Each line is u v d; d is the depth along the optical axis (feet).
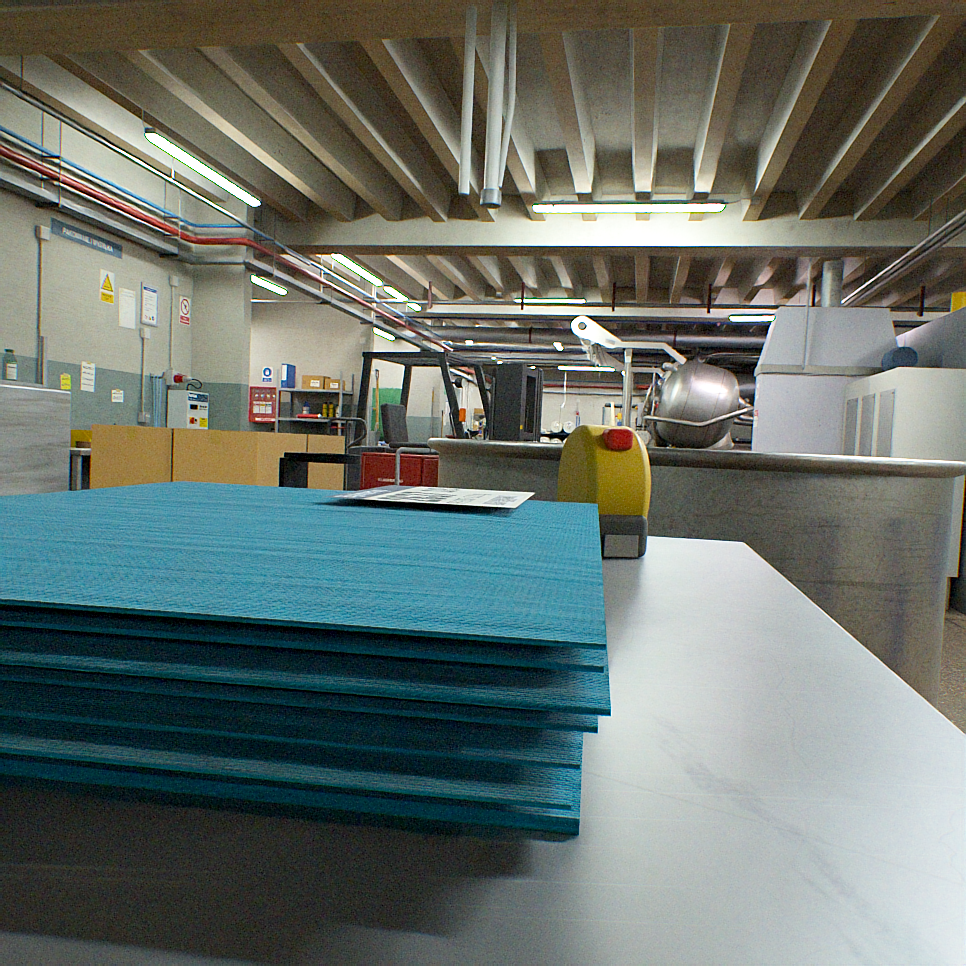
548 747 0.395
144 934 0.294
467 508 1.043
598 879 0.346
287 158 21.017
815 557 2.915
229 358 24.491
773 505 2.885
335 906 0.317
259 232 24.235
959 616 19.036
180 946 0.288
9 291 17.528
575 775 0.435
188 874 0.335
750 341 43.759
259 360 36.715
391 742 0.394
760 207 22.427
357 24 12.104
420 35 12.345
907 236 23.050
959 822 0.417
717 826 0.400
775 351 25.180
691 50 15.520
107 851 0.350
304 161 21.954
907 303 36.134
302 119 18.167
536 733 0.412
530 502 1.207
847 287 36.079
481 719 0.393
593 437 1.411
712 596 1.048
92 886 0.323
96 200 20.108
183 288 24.087
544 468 3.127
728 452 2.825
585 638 0.381
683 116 18.578
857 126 17.178
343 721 0.417
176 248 22.681
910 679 3.155
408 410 48.950
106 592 0.430
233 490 1.161
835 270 25.070
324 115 19.185
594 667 0.387
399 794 0.402
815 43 13.856
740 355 44.909
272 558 0.547
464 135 11.503
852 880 0.354
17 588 0.431
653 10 11.347
